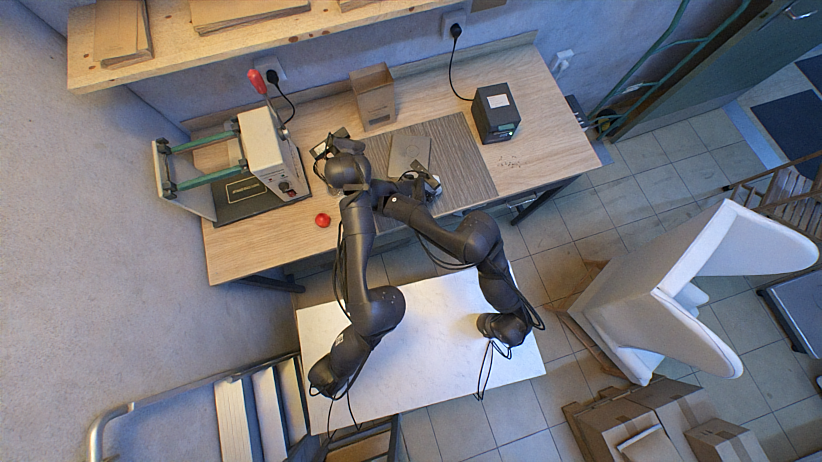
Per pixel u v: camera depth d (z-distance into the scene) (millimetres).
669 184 2118
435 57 1246
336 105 1248
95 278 683
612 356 1542
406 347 1160
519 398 1735
